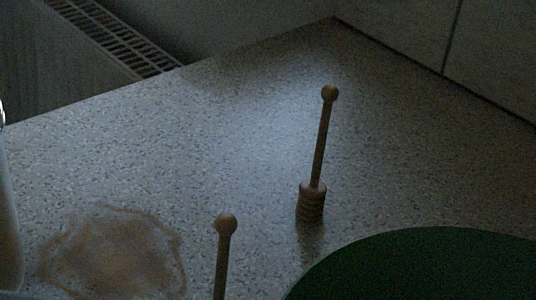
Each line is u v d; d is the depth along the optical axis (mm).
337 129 683
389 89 747
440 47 763
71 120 660
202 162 627
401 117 708
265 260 542
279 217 581
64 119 660
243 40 1005
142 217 568
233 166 627
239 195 597
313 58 784
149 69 1057
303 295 410
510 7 694
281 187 610
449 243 456
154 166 618
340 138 672
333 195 607
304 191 568
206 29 1059
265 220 576
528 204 620
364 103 722
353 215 590
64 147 628
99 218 563
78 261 526
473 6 721
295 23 921
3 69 1366
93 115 669
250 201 593
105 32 1126
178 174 612
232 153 641
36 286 505
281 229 570
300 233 568
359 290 440
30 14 1210
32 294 500
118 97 695
